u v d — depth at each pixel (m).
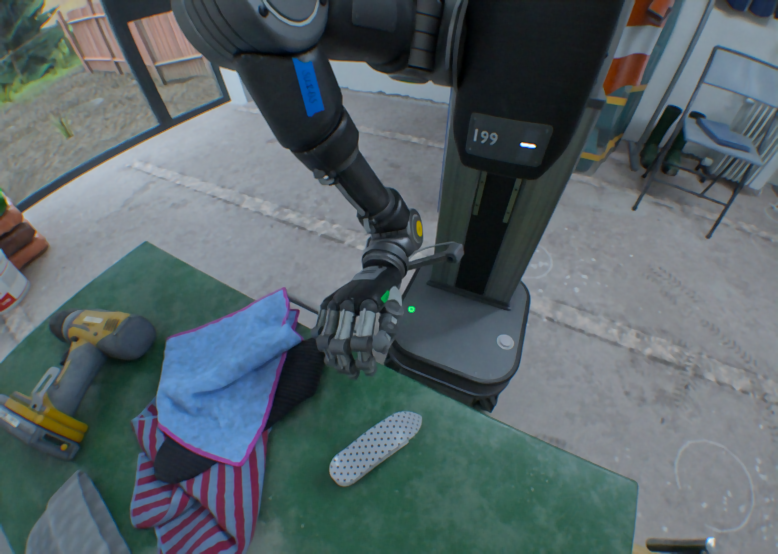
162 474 0.283
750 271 1.271
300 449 0.327
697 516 0.675
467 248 0.763
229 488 0.279
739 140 1.216
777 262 1.311
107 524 0.259
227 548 0.245
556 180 0.541
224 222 1.554
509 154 0.374
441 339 0.802
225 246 1.425
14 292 1.161
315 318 1.141
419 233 0.419
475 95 0.344
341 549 0.265
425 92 2.677
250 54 0.189
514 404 0.914
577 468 0.308
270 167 1.943
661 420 0.858
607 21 0.248
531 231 0.646
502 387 0.767
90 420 0.338
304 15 0.183
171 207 1.668
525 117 0.335
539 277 1.265
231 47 0.186
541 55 0.284
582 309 1.150
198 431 0.324
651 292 1.199
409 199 1.660
